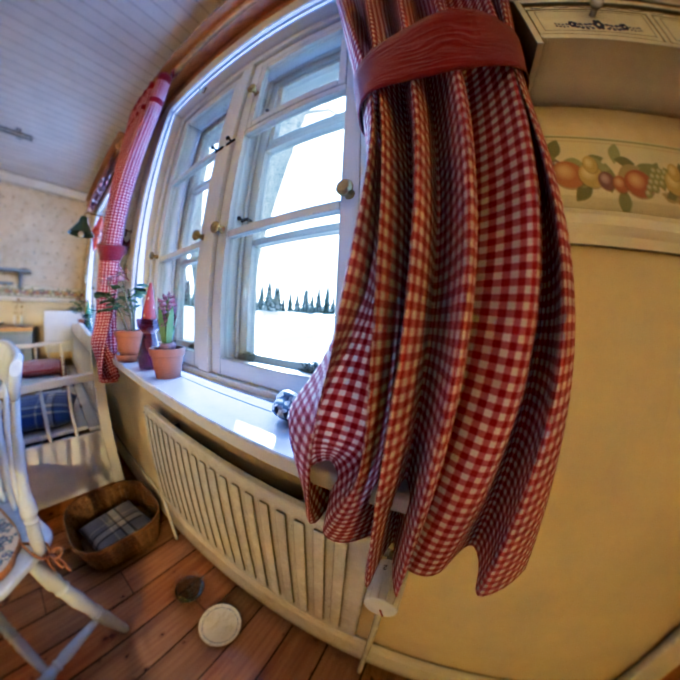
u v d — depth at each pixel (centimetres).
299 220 44.5
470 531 19.0
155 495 76.1
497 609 20.2
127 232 83.1
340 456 22.1
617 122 13.1
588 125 15.3
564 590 15.9
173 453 48.1
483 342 16.6
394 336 18.8
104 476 67.1
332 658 30.7
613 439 16.3
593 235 16.7
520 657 15.9
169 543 60.3
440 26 9.7
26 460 39.8
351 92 36.6
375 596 16.9
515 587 19.7
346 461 21.6
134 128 56.9
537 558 19.0
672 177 10.7
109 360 63.7
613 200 15.6
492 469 14.9
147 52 52.1
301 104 42.7
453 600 23.9
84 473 59.3
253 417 35.6
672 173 10.6
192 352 61.6
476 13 8.5
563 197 18.6
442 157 18.1
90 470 62.0
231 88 57.2
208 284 55.0
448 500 16.3
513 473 17.6
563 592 15.9
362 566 25.3
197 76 56.9
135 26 37.7
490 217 16.3
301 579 30.3
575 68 10.9
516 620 18.3
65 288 155.2
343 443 21.0
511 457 18.6
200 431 51.5
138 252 71.9
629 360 15.9
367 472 17.8
